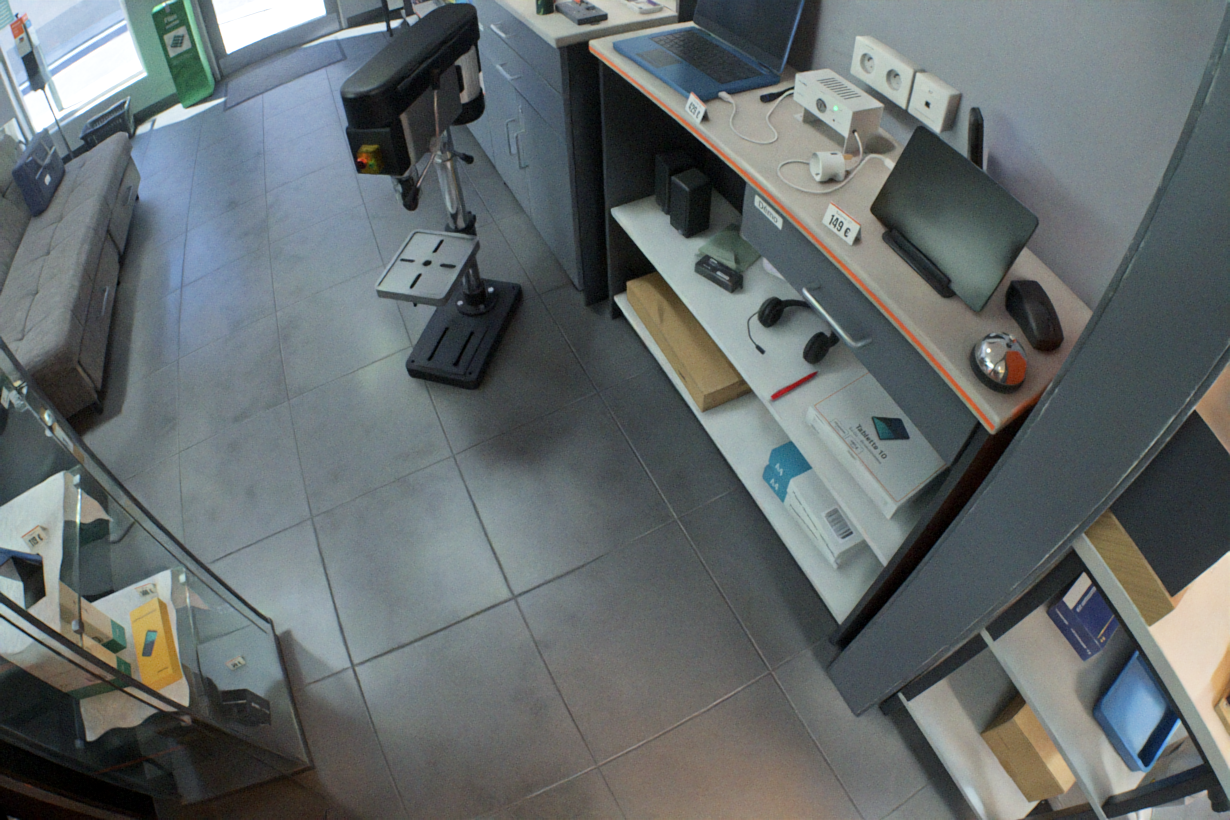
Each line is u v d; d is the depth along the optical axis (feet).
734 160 3.461
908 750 4.121
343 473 5.709
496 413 6.103
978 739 3.681
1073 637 2.773
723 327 4.828
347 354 6.600
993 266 2.559
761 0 3.875
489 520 5.430
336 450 5.863
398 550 5.250
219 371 6.513
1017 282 2.677
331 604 4.928
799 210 3.138
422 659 4.679
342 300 7.113
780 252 3.487
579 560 5.207
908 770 4.024
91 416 6.145
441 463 5.775
